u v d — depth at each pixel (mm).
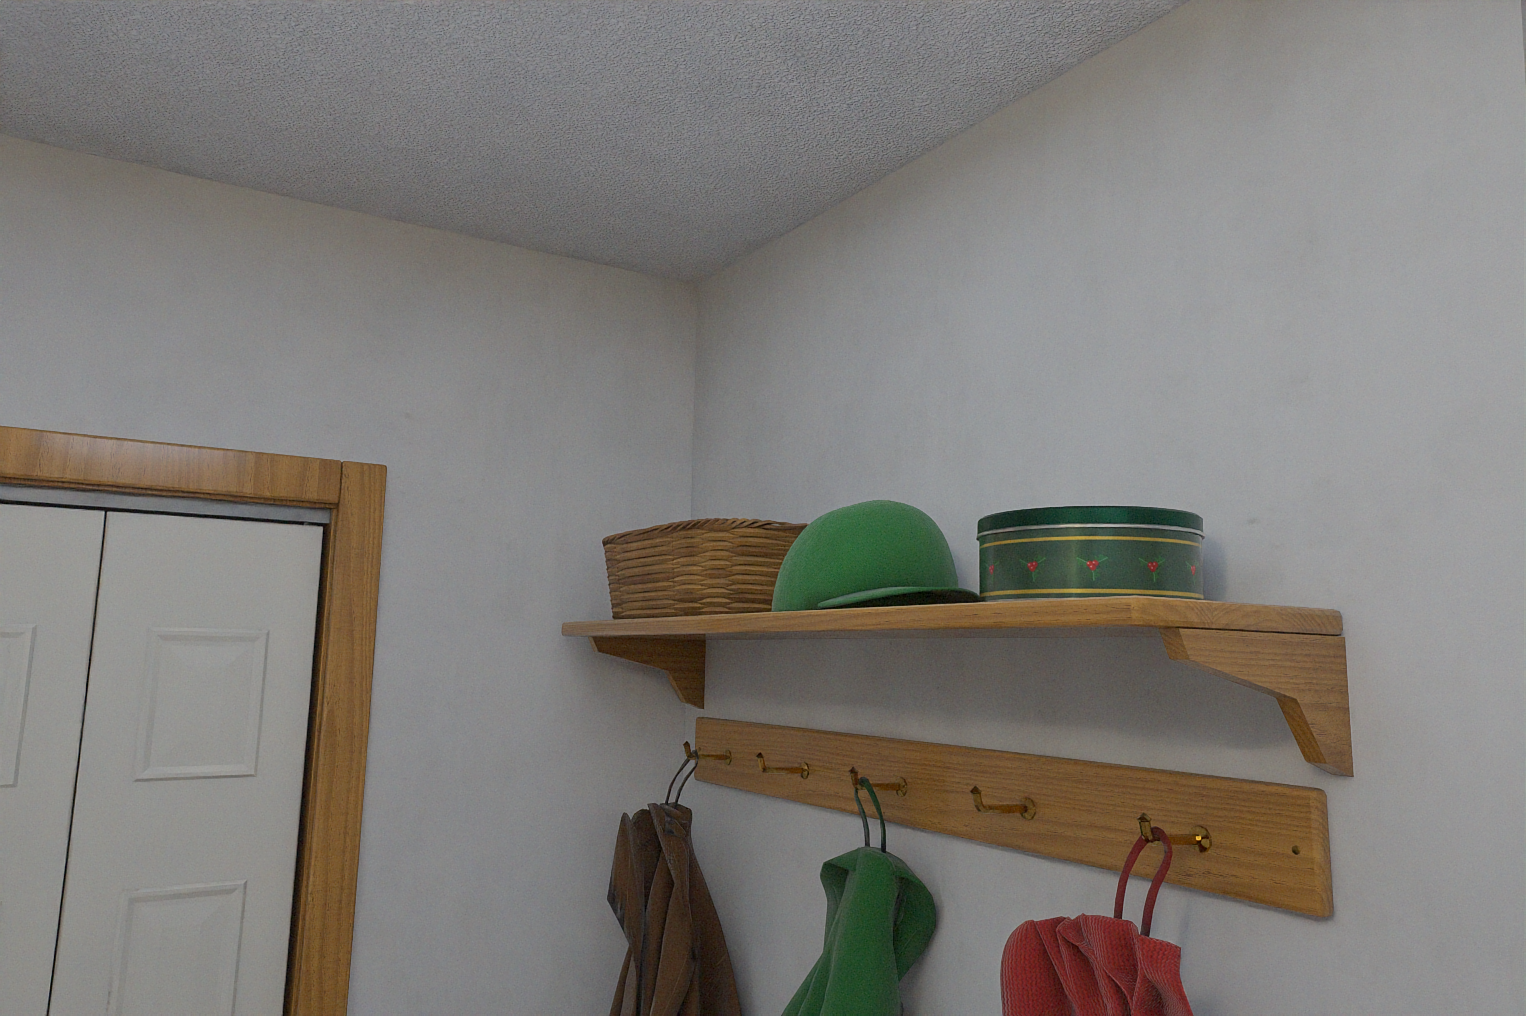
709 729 1611
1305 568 876
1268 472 910
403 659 1508
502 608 1584
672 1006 1413
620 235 1604
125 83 1214
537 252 1671
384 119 1275
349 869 1434
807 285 1524
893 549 1080
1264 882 865
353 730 1454
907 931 1185
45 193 1360
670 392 1760
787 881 1438
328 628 1465
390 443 1531
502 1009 1525
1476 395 783
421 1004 1474
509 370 1629
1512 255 772
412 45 1120
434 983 1484
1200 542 874
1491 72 796
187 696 1387
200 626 1405
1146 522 834
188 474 1390
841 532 1092
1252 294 937
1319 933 843
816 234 1517
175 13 1079
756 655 1551
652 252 1668
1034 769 1073
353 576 1475
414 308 1568
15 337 1328
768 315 1606
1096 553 832
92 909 1319
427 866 1495
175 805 1371
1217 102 985
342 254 1527
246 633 1427
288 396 1471
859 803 1223
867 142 1303
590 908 1603
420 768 1504
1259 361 926
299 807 1439
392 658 1501
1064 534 841
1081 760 1032
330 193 1483
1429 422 807
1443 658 785
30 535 1327
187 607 1400
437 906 1496
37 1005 1284
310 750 1460
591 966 1594
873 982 1128
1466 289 795
